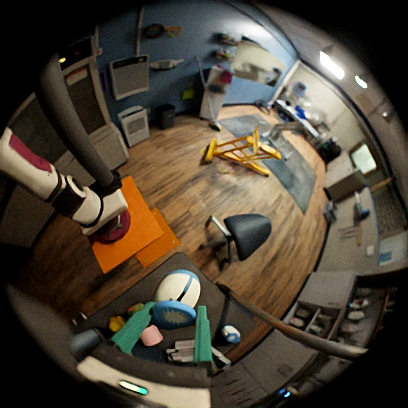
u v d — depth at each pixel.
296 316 1.019
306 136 3.145
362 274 0.479
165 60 0.650
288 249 1.450
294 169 2.057
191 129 1.766
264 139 2.128
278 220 1.555
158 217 1.229
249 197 1.557
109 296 0.842
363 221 0.898
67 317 0.466
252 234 0.771
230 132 1.938
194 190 1.422
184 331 0.359
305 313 0.887
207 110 1.702
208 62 0.979
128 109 1.006
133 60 0.436
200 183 1.468
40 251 0.621
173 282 0.152
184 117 1.843
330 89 1.090
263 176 1.748
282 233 1.505
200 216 1.340
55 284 0.591
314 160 2.642
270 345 0.719
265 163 1.853
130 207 0.482
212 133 1.828
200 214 1.347
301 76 1.534
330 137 2.344
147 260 1.071
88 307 0.690
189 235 1.252
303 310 0.957
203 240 1.266
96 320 0.266
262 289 1.205
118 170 1.298
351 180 1.412
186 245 1.214
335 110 1.514
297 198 1.794
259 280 1.237
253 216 0.858
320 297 0.822
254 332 0.980
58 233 0.842
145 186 1.313
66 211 0.164
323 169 2.691
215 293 0.449
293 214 1.665
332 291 0.723
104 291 0.844
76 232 0.944
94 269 0.893
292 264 1.391
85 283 0.796
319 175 2.419
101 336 0.208
